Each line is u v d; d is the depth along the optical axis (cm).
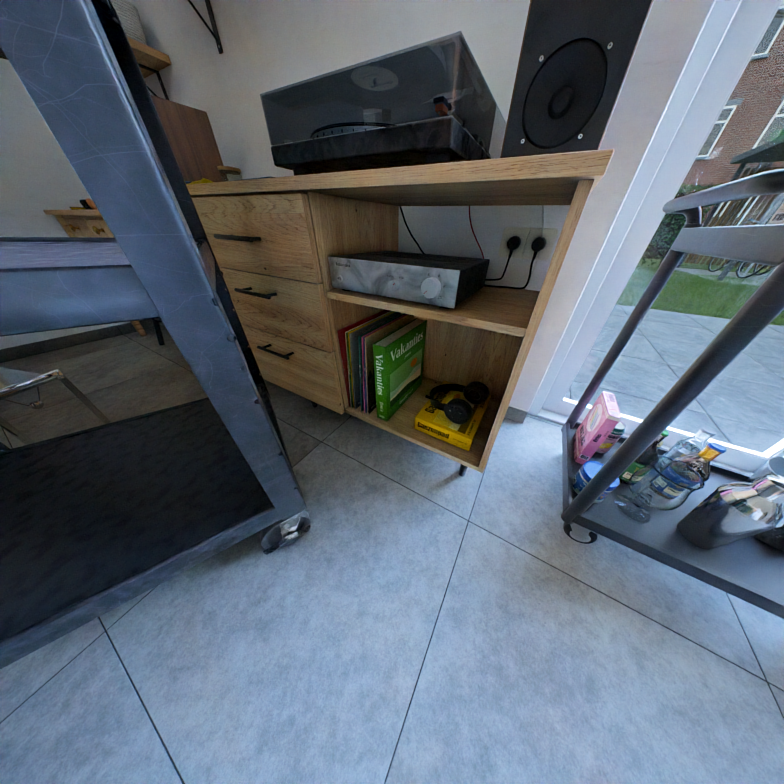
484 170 33.5
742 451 82.2
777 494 41.8
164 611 50.7
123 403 107.0
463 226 77.5
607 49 33.2
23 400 106.8
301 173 51.7
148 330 177.6
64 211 110.2
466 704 41.8
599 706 42.1
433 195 50.7
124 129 18.6
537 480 80.0
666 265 53.2
